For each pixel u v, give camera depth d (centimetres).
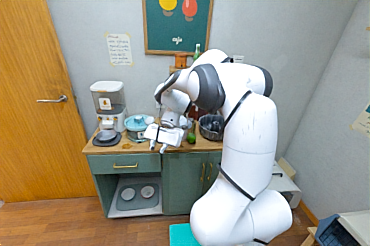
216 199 35.8
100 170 105.6
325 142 137.4
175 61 110.9
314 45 126.4
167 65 120.9
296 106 152.9
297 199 138.0
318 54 130.4
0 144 119.2
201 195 131.0
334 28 122.0
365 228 80.3
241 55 123.6
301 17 115.5
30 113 110.5
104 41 108.4
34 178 138.2
